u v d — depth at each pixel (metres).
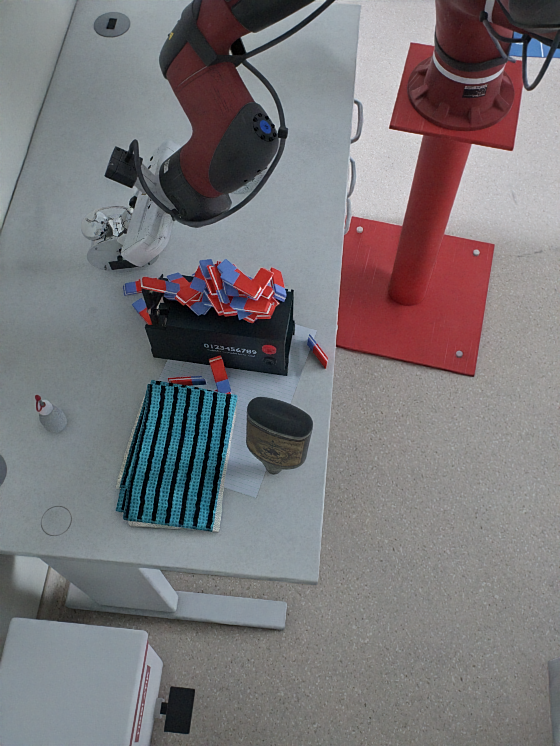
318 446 1.115
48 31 1.438
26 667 1.348
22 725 1.306
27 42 1.347
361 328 2.057
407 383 1.994
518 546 1.796
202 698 1.650
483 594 1.746
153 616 1.709
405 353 2.021
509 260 2.171
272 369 1.153
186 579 1.766
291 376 1.167
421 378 2.001
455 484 1.867
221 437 1.087
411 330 2.053
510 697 1.646
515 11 0.792
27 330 1.208
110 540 1.053
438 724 1.623
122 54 1.494
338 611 1.731
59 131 1.402
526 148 2.363
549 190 2.286
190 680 1.666
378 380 1.999
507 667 1.674
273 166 0.978
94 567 1.301
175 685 1.662
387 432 1.931
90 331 1.207
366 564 1.779
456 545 1.798
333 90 1.445
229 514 1.069
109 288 1.244
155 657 1.550
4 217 1.314
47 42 1.438
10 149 1.315
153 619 1.726
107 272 1.258
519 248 2.190
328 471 1.885
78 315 1.220
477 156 2.350
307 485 1.088
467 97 1.394
